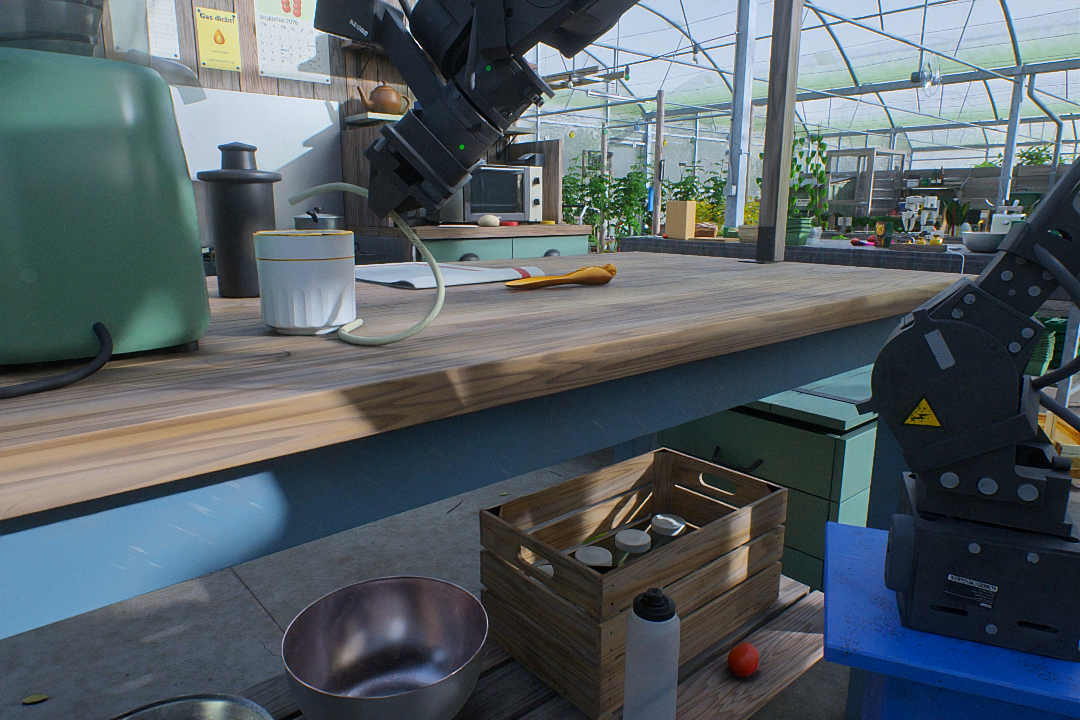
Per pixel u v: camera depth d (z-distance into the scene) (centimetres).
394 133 51.3
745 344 70.9
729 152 501.1
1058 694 36.4
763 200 138.2
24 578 38.2
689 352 64.9
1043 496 38.7
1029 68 842.1
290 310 57.9
